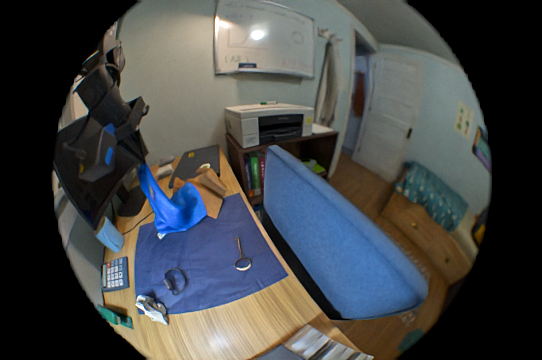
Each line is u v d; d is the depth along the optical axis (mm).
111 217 224
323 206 167
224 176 463
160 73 349
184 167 481
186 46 334
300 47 603
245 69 524
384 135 1427
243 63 502
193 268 192
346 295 121
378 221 1028
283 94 787
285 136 548
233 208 338
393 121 1206
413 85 682
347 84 1003
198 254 220
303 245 226
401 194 822
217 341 77
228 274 194
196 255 217
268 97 752
